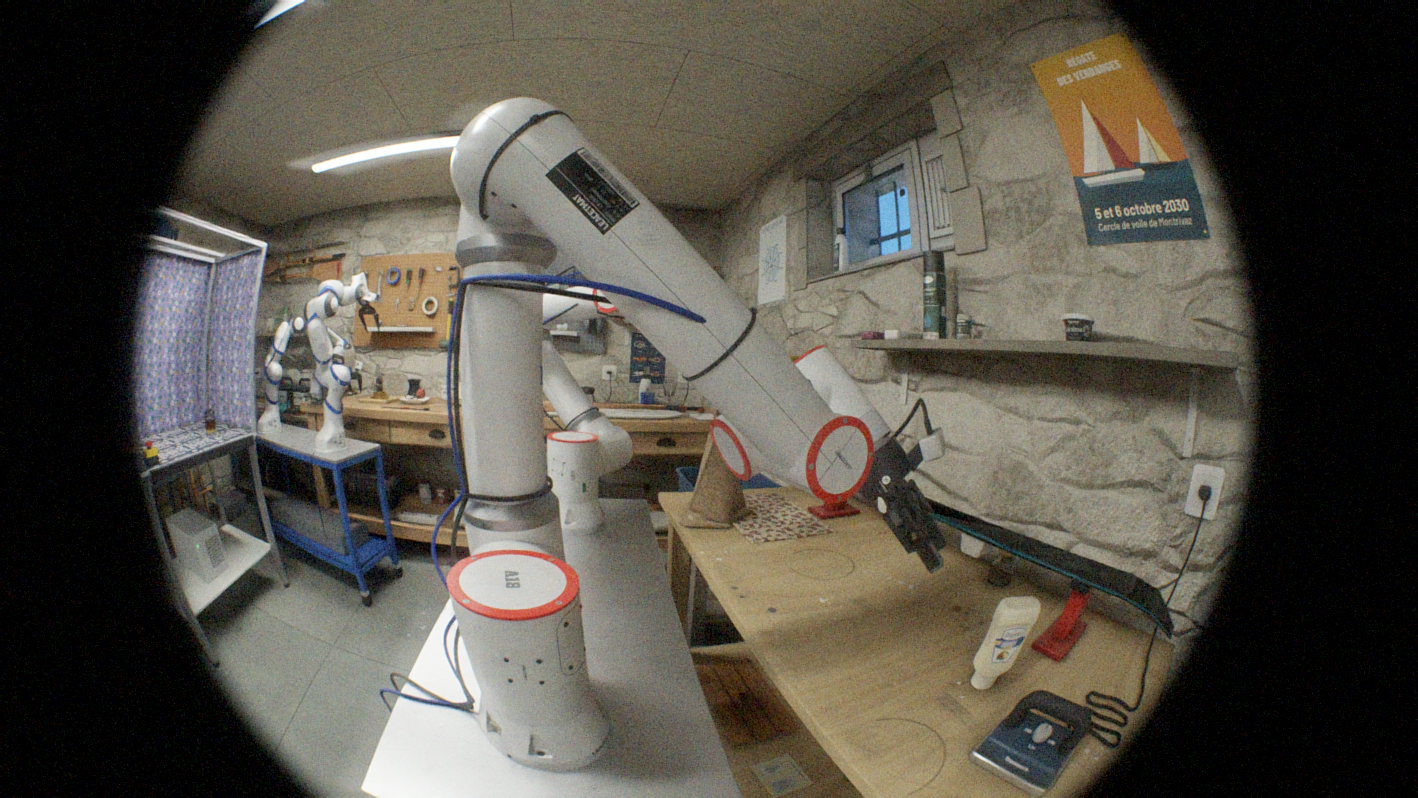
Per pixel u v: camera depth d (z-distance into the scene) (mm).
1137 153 255
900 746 276
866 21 745
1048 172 535
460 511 364
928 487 972
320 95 687
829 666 471
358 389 2154
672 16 854
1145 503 323
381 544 1530
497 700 246
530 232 363
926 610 582
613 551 803
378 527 1723
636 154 1910
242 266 875
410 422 1759
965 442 860
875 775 239
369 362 2171
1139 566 293
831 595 682
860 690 405
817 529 1009
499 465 374
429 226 2220
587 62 1090
